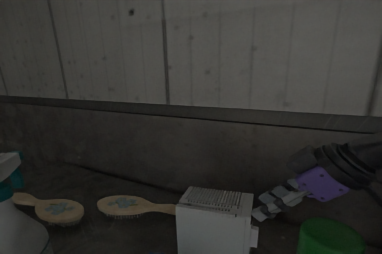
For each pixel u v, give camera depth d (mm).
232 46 464
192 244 372
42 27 730
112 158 752
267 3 412
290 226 494
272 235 467
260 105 472
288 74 430
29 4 727
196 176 606
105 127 723
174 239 459
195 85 530
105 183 708
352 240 251
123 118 673
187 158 602
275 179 503
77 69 708
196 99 539
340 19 369
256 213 307
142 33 557
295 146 462
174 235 471
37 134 943
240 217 330
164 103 586
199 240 365
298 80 425
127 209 516
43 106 861
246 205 357
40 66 796
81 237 468
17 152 330
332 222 282
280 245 439
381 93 372
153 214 545
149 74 583
